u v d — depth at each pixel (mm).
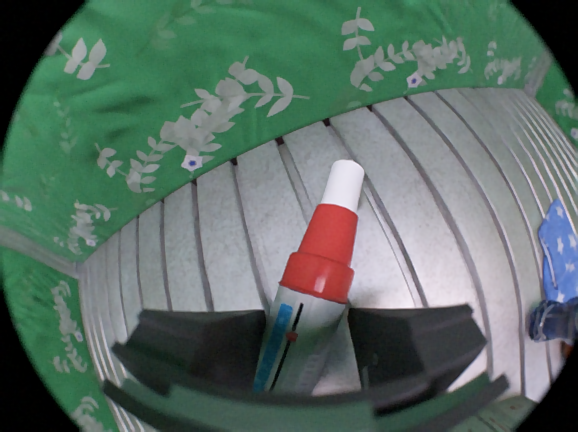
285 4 96
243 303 170
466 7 61
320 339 111
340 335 144
